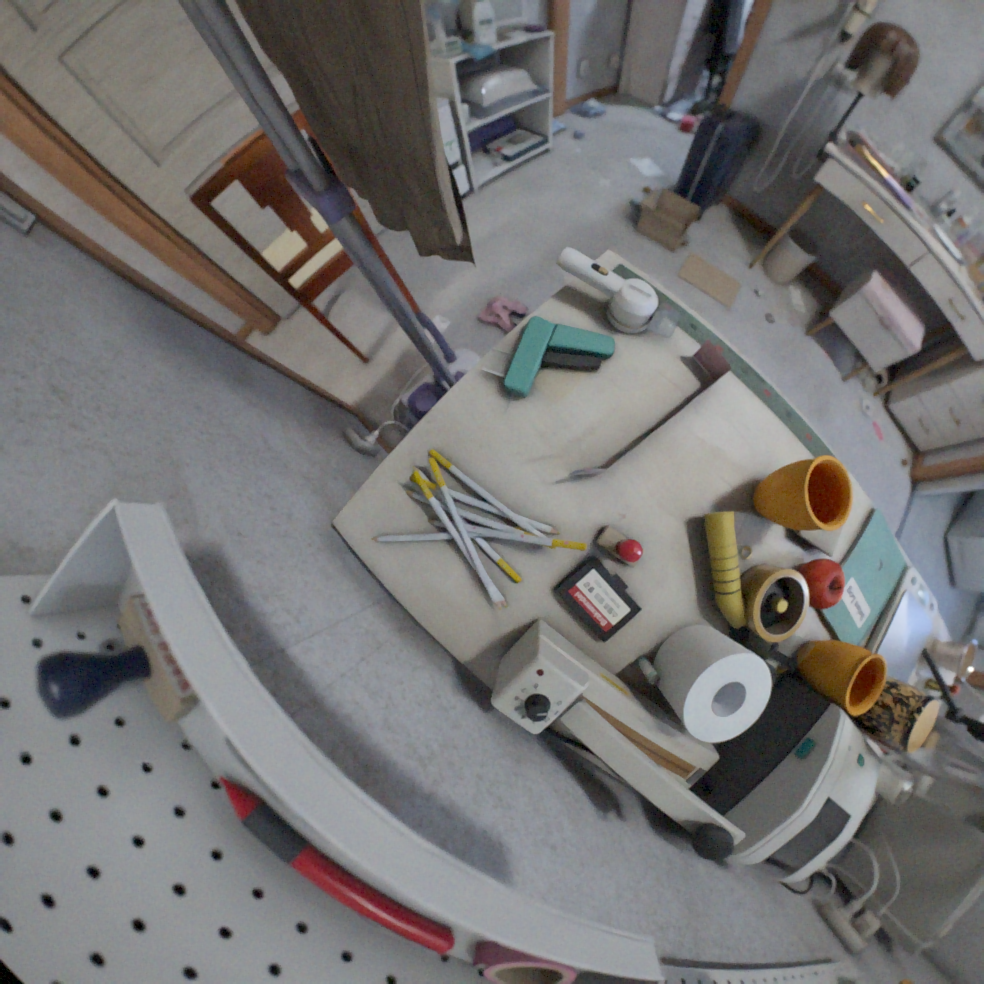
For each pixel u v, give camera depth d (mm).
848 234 966
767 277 1281
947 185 421
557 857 166
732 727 239
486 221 1346
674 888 165
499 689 256
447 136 991
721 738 237
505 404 404
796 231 1082
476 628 358
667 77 1315
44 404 83
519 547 375
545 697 243
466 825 159
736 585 321
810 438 387
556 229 1327
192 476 225
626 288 369
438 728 246
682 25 906
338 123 211
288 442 483
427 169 213
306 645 214
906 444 1120
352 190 1057
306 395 773
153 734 59
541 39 802
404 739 206
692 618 354
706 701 247
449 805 170
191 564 166
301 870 52
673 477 385
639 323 394
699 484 383
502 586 367
